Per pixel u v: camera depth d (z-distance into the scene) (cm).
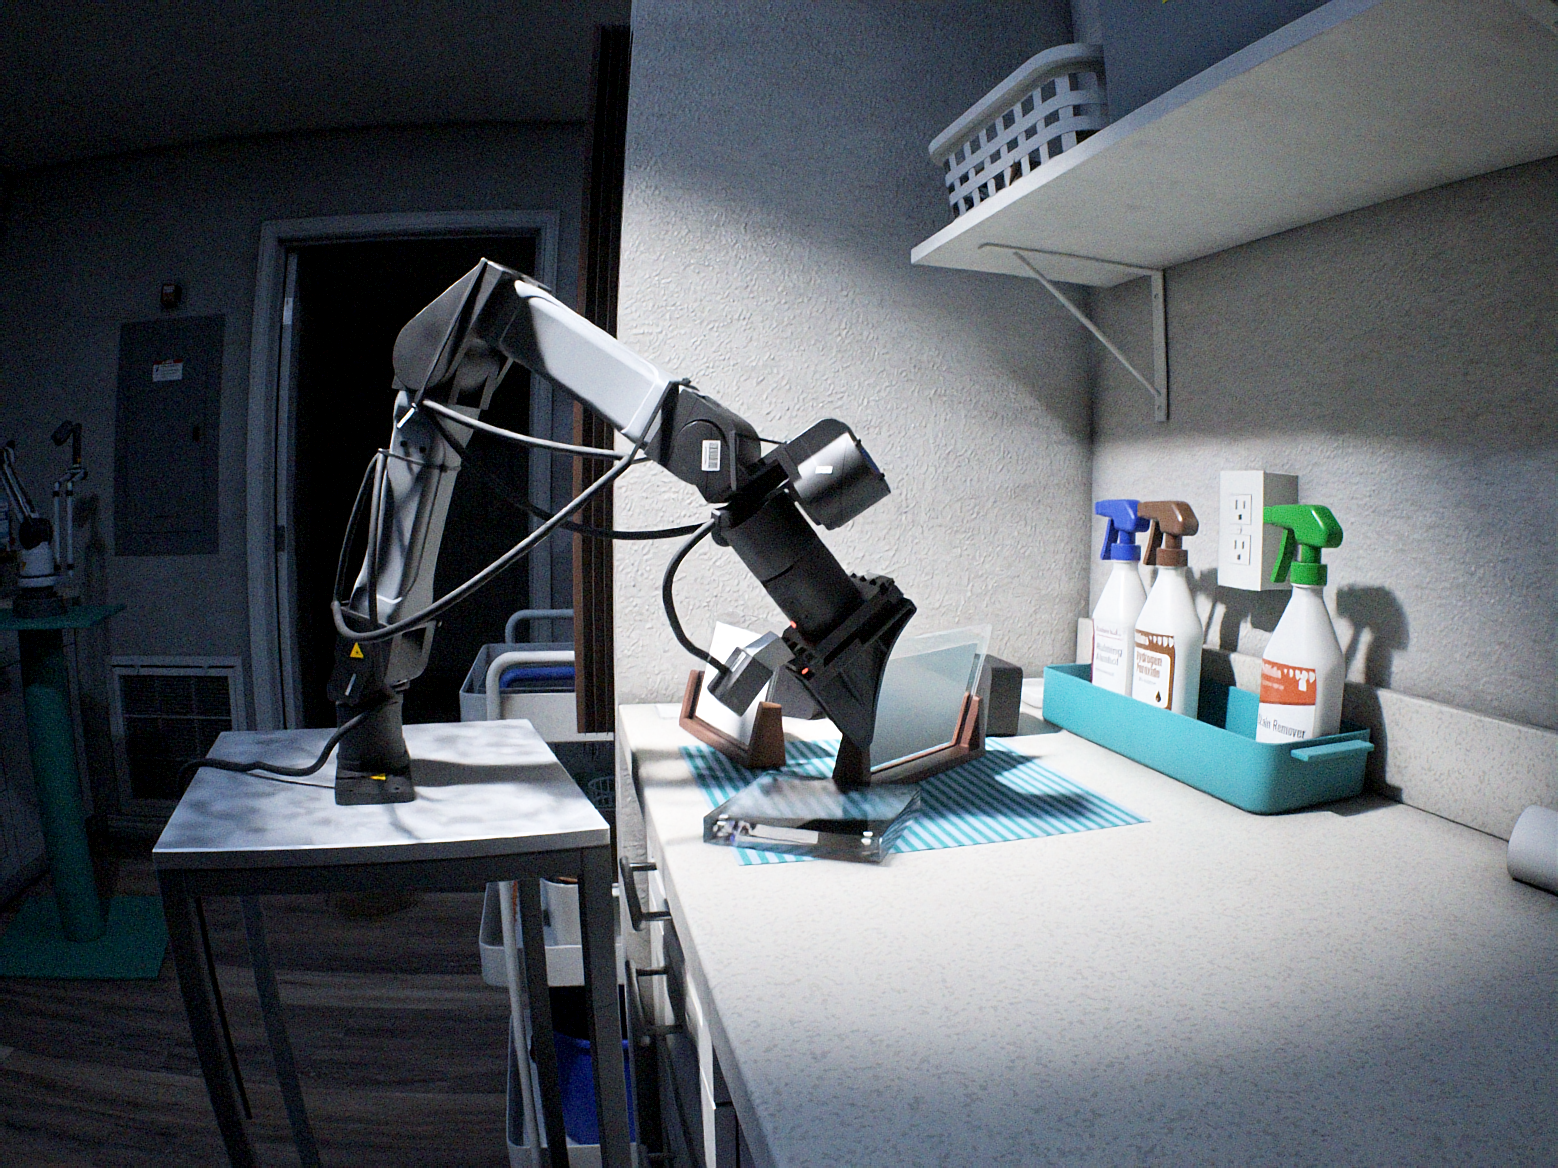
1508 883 50.6
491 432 72.9
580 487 118.0
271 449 291.8
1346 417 79.4
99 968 188.5
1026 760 90.1
